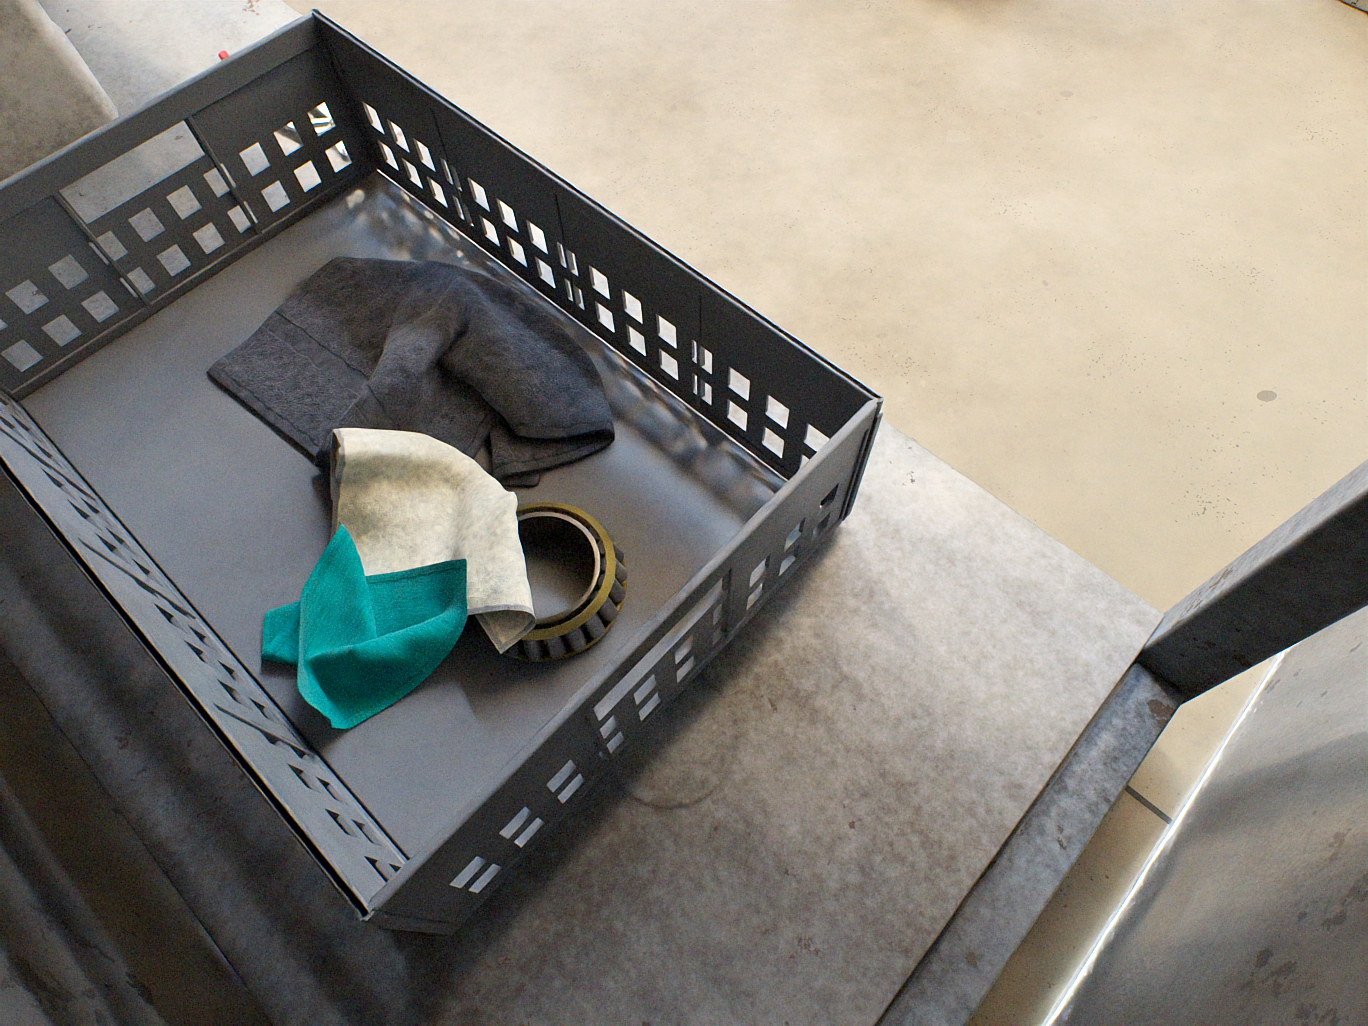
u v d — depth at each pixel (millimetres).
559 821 573
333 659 593
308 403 717
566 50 1243
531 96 1196
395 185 845
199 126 705
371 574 643
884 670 619
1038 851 577
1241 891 546
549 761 466
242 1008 634
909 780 582
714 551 652
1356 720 575
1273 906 500
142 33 986
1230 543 858
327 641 619
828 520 631
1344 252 1038
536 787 478
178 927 652
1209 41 1231
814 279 1030
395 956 537
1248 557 534
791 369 571
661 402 718
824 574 655
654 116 1172
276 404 717
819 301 1013
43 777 664
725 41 1247
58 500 556
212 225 839
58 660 632
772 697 611
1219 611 542
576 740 481
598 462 691
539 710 597
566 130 1162
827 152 1134
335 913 549
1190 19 1256
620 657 450
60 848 601
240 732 464
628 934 541
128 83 944
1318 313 994
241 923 547
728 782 584
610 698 600
